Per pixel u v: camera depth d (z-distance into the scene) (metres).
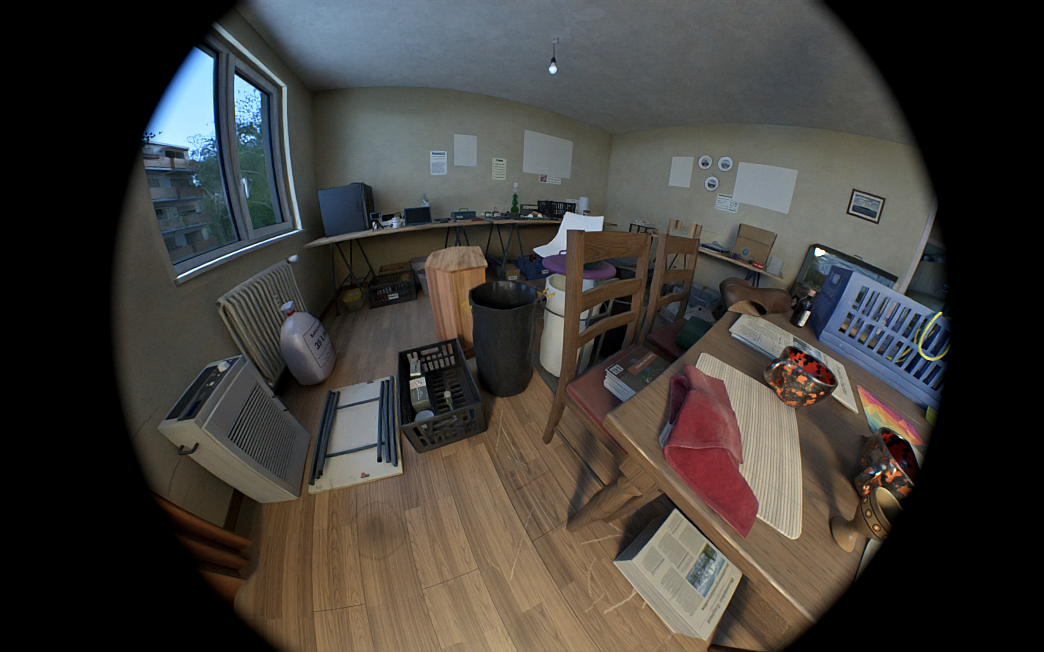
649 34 0.756
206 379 0.263
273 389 0.749
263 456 0.367
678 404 0.213
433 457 0.750
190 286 0.297
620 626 0.241
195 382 0.234
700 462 0.140
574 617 0.283
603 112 2.256
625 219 3.385
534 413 1.007
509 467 0.753
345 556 0.329
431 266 1.083
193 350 0.291
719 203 1.975
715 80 0.959
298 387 0.886
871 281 0.177
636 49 0.947
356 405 0.877
